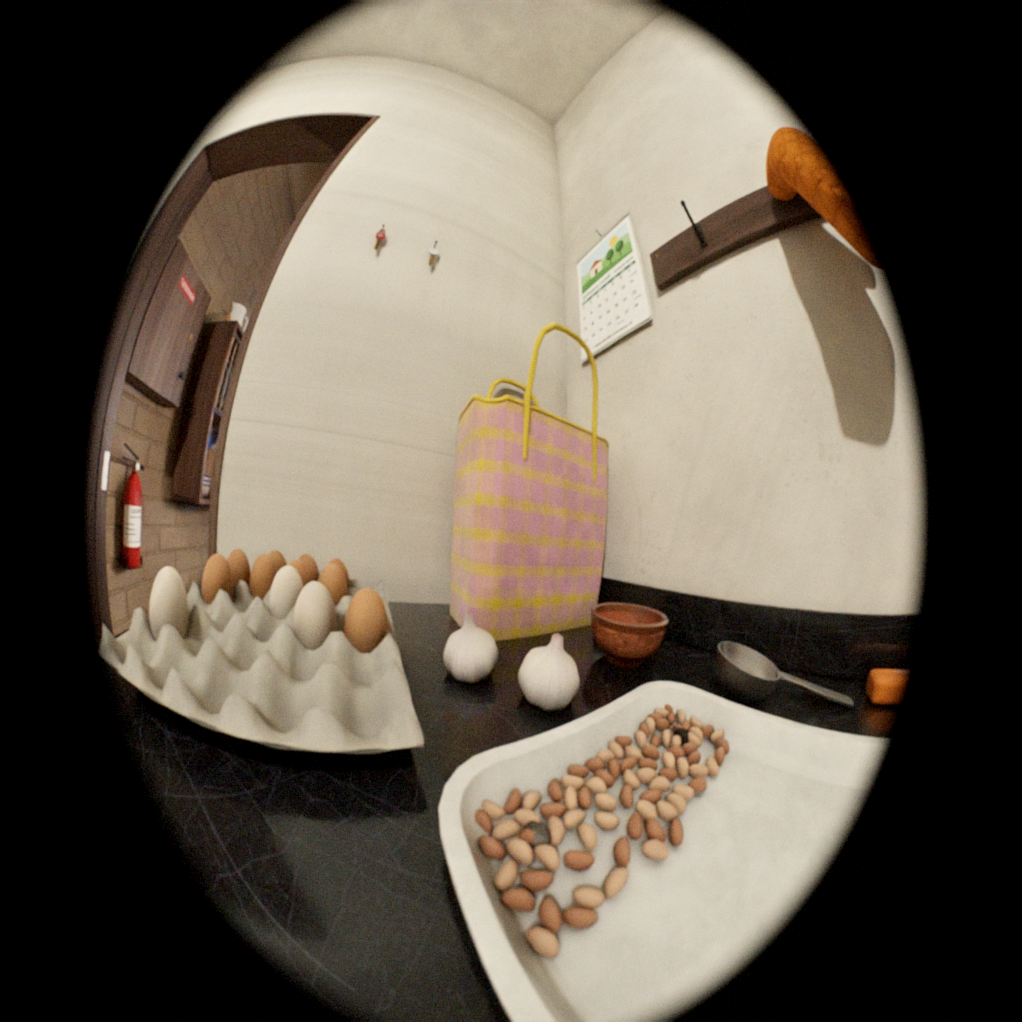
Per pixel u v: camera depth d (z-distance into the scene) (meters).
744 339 0.213
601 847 0.062
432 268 0.428
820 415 0.118
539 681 0.171
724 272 0.220
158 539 0.338
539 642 0.309
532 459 0.324
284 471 0.304
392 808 0.076
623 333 0.423
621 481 0.437
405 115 0.340
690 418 0.311
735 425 0.242
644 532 0.384
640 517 0.394
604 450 0.401
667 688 0.152
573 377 0.580
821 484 0.124
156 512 0.322
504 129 0.534
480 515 0.300
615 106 0.325
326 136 0.270
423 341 0.425
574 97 0.511
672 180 0.258
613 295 0.443
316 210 0.278
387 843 0.059
